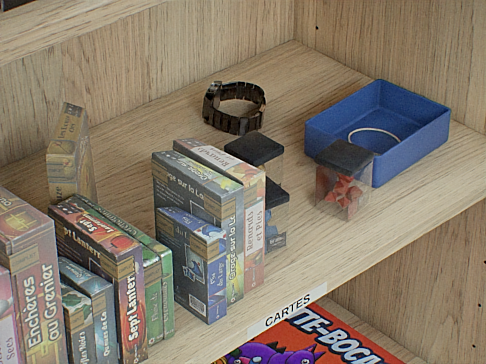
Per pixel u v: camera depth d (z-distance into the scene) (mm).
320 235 1251
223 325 1141
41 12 849
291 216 1277
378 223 1268
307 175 1337
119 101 1426
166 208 1127
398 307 1636
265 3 1523
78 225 1053
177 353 1110
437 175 1338
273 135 1401
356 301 1698
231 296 1158
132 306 1060
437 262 1546
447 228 1509
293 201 1298
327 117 1374
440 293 1564
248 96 1450
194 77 1493
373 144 1378
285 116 1433
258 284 1185
